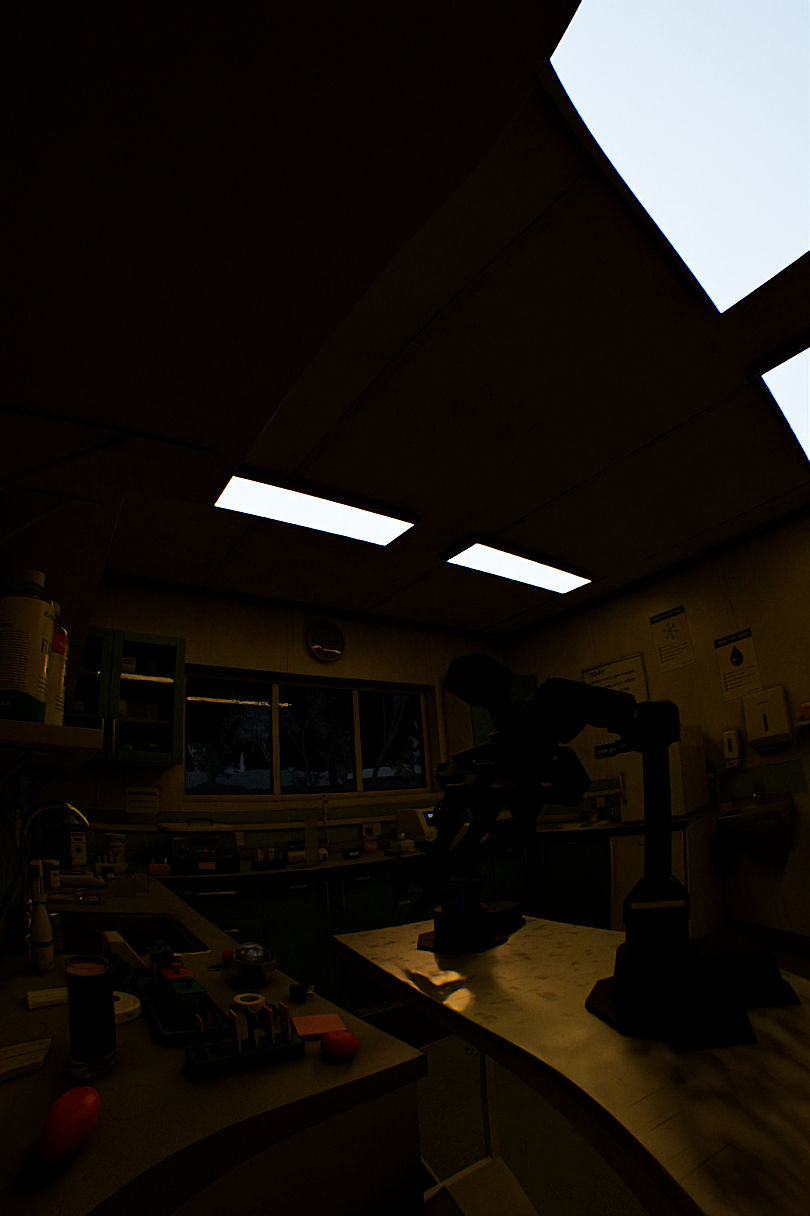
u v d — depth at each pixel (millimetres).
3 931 876
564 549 2975
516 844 3295
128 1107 422
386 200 233
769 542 2573
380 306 1356
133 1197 351
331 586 3387
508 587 3533
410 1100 502
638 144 806
